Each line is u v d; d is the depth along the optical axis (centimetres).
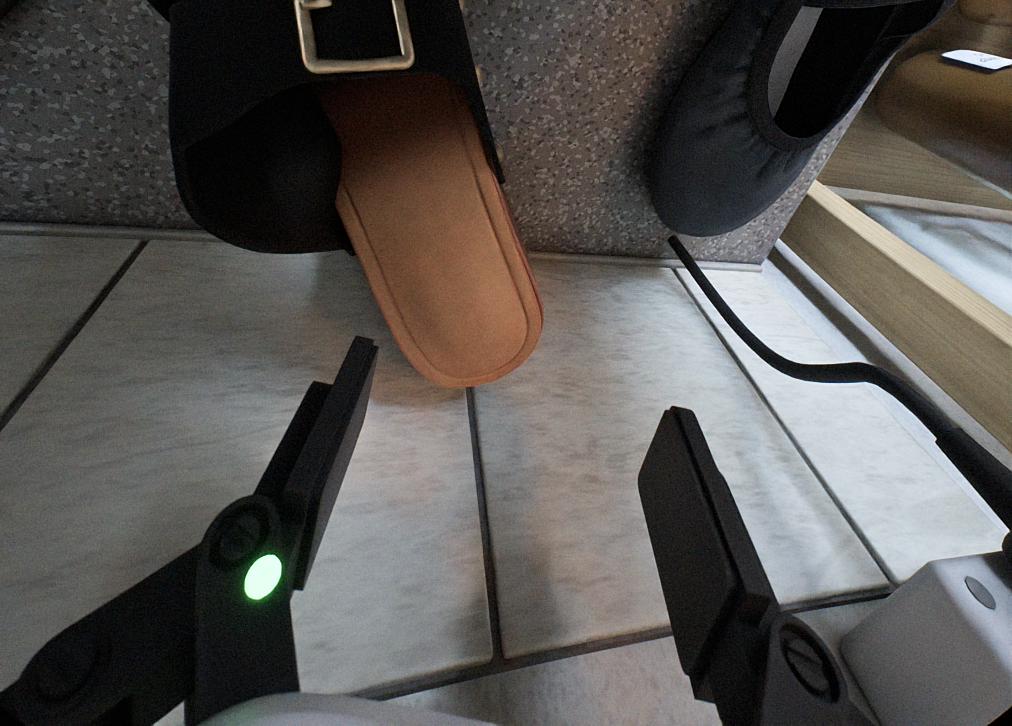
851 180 46.9
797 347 25.9
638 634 13.7
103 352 16.6
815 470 19.7
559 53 21.9
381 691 11.6
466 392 18.8
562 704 12.5
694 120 21.5
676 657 13.8
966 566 13.2
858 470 20.1
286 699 6.4
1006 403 21.9
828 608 16.0
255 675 6.8
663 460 12.2
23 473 13.4
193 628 7.4
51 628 11.1
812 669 8.5
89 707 6.5
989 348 22.6
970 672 12.0
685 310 26.3
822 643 8.7
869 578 16.6
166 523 13.1
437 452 16.3
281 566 7.8
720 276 30.1
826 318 30.1
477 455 16.7
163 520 13.1
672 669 13.6
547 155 24.4
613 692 12.9
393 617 12.5
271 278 21.0
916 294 25.5
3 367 15.6
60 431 14.4
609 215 27.2
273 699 6.4
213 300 19.3
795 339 26.5
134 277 19.4
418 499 14.9
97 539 12.5
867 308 27.7
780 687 8.0
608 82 23.2
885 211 49.9
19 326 16.8
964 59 36.3
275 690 6.7
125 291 18.8
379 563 13.4
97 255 20.0
